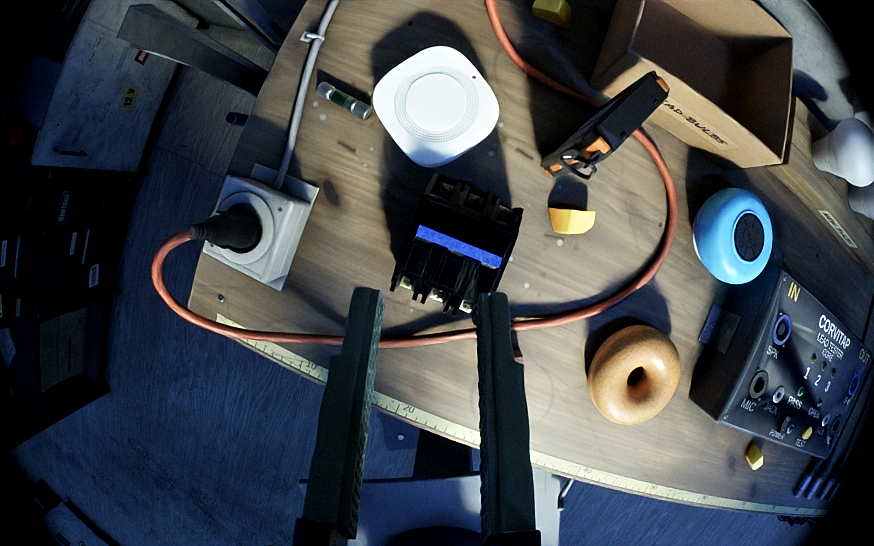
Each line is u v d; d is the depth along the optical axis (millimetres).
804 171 301
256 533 1398
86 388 1250
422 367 389
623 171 359
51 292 876
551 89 353
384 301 383
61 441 1444
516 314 379
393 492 481
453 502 479
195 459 1368
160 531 1453
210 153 1225
